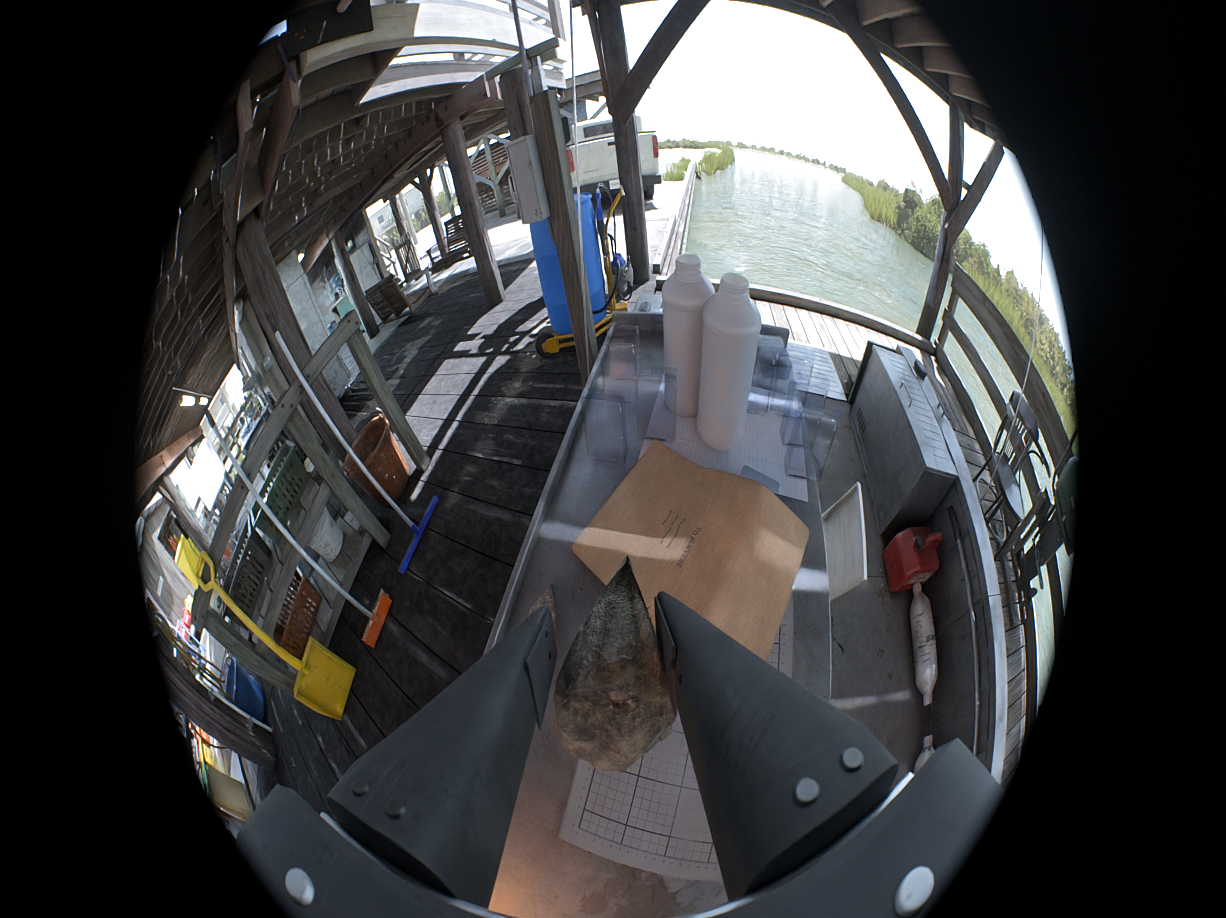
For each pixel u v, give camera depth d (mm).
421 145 2133
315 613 1034
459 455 1831
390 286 3314
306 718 830
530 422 1875
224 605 410
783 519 335
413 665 1085
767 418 485
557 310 2089
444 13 580
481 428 1941
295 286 1859
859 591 927
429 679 1047
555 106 777
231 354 2162
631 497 439
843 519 924
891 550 882
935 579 701
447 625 1193
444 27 644
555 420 1841
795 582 325
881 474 1060
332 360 2682
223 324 1053
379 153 1850
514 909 152
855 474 1238
